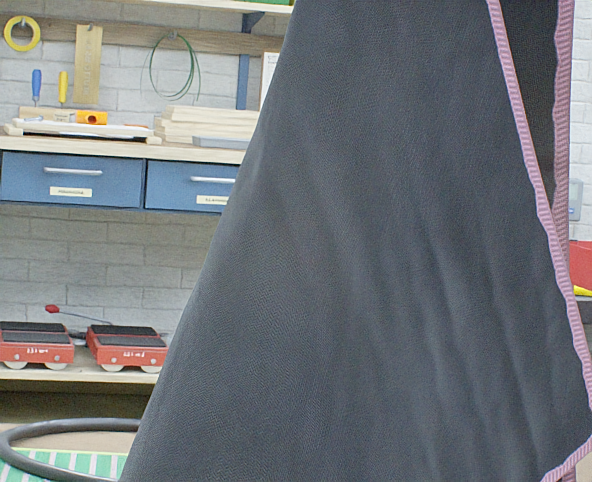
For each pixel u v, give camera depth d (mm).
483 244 400
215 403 347
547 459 428
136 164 4407
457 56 390
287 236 353
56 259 5079
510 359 412
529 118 409
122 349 4509
